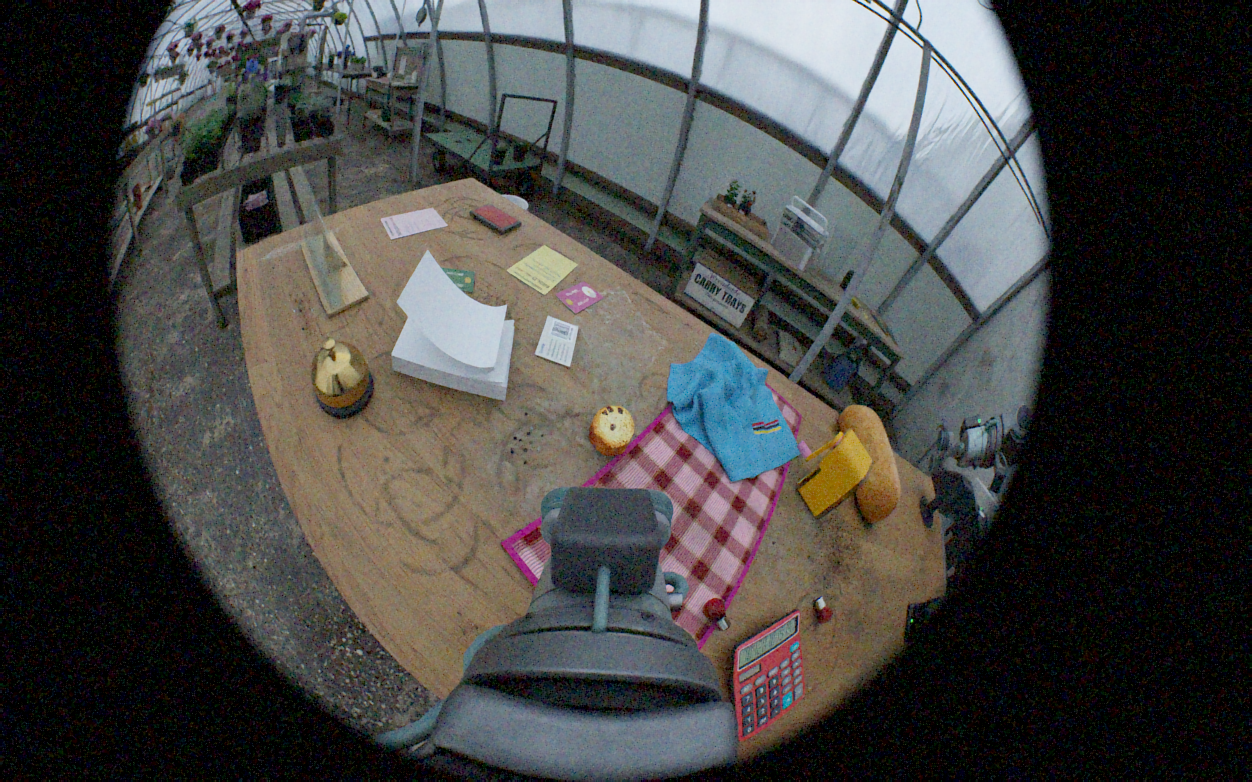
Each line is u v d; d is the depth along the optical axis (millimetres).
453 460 276
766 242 1825
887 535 202
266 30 3396
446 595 158
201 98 4879
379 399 293
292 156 978
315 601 304
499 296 516
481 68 3339
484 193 828
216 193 605
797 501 303
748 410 417
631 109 2572
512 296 526
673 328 587
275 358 248
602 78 2540
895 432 1650
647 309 614
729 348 518
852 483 232
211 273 927
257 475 498
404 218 608
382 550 165
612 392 423
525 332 469
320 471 190
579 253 713
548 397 386
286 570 315
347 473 207
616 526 70
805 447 346
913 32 497
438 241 585
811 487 294
